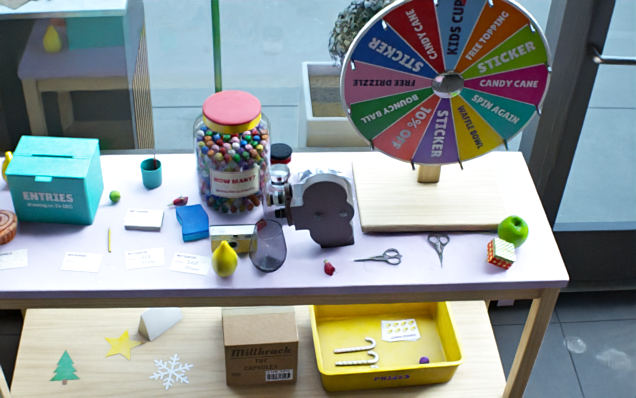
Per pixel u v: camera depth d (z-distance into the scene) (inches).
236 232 81.56
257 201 87.15
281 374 97.07
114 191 86.86
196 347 101.26
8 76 104.98
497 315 118.78
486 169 92.29
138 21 116.93
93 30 101.83
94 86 107.10
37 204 83.10
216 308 105.91
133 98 111.59
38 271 79.93
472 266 83.13
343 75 79.28
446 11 75.51
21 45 102.25
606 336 116.58
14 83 105.74
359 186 89.24
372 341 102.53
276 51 166.04
